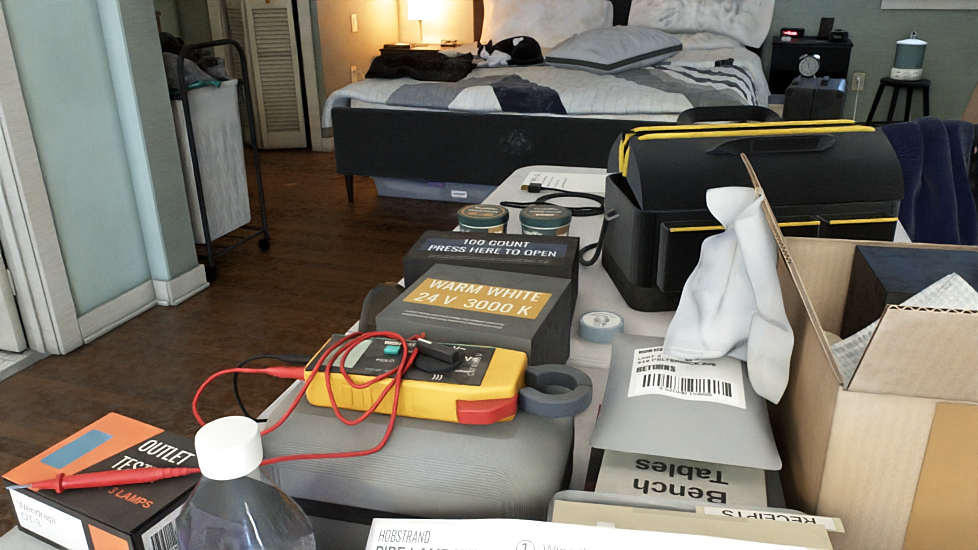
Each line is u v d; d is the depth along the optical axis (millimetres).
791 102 3789
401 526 504
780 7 5023
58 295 2500
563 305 859
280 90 5153
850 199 993
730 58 4232
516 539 449
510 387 558
